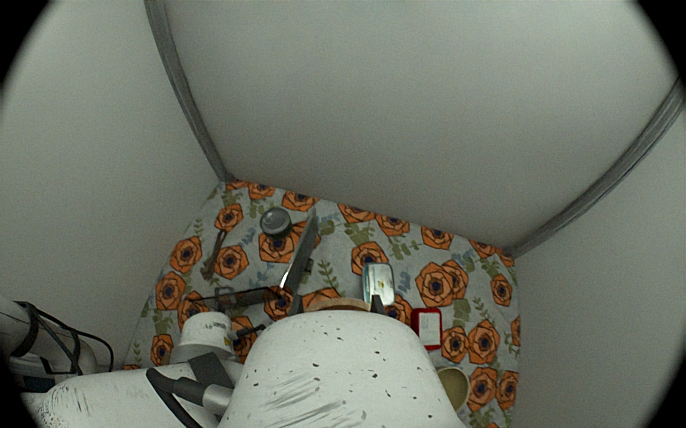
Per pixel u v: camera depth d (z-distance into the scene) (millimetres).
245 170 544
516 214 370
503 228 426
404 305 406
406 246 493
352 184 476
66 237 121
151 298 345
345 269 450
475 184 353
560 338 214
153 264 364
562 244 295
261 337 57
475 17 123
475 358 326
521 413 197
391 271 426
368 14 166
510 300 404
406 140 329
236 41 220
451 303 408
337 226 515
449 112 256
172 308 345
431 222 508
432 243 502
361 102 292
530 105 180
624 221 120
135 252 303
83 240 161
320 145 398
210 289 390
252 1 157
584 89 103
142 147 270
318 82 277
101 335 178
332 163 434
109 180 208
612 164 138
